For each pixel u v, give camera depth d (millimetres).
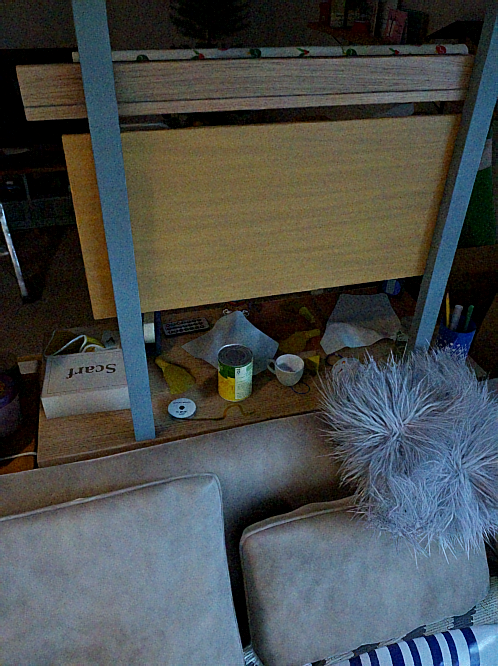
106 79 678
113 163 740
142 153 772
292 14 3118
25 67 670
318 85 786
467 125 867
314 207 902
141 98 729
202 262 902
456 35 1715
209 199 841
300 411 1142
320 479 1024
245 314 1388
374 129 851
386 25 1952
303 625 976
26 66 670
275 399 1169
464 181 922
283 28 3285
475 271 1633
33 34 3206
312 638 982
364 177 896
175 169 799
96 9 632
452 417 974
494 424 951
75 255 3270
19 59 3076
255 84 760
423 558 1030
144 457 977
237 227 883
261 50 876
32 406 1317
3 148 3418
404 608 1011
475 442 946
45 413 1095
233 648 884
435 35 1695
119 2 3236
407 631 1018
